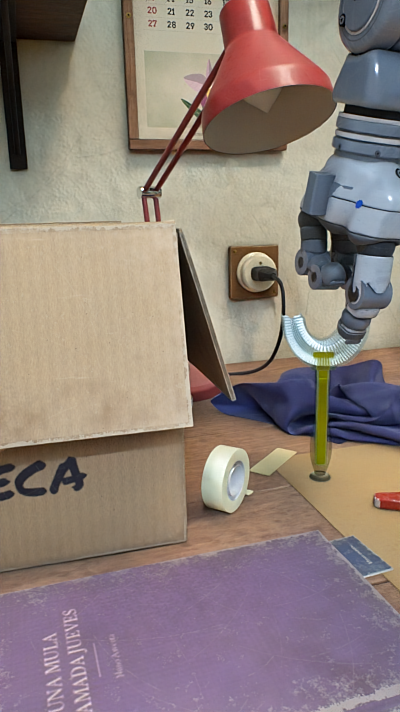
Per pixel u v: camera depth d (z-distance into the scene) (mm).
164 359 384
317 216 467
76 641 298
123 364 377
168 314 385
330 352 525
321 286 480
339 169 439
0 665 284
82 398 370
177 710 256
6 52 716
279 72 531
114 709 258
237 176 933
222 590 335
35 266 365
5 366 359
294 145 948
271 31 579
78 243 372
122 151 874
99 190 877
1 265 360
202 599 328
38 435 363
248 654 287
